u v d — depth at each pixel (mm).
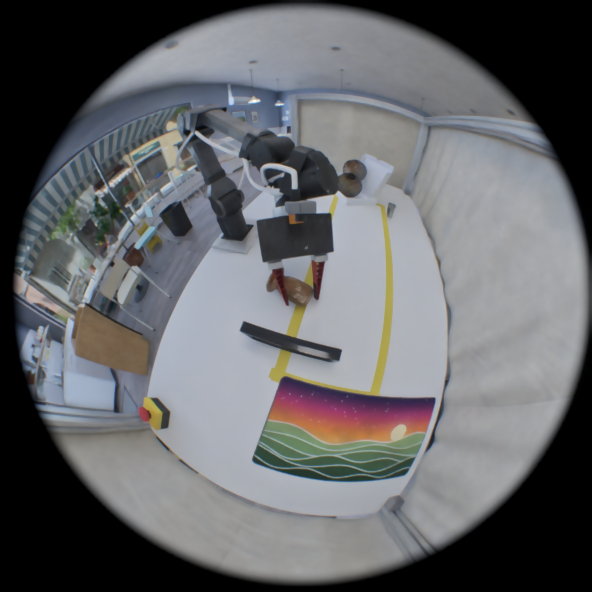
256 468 159
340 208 525
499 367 76
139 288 1203
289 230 229
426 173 430
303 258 405
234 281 378
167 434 159
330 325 320
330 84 1335
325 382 265
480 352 147
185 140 138
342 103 326
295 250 244
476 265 201
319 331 315
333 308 338
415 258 409
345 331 313
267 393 255
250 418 227
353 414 227
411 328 305
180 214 1429
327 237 247
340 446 191
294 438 206
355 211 518
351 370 274
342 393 251
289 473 156
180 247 1552
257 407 240
